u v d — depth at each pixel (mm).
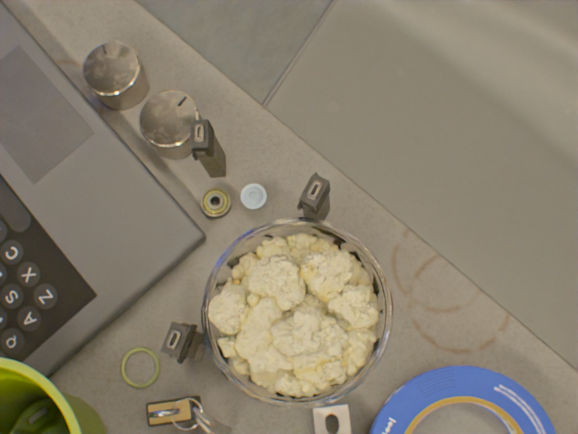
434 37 810
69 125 500
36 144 498
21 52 516
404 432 429
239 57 1319
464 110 795
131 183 487
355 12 809
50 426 463
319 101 792
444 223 765
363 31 808
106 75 491
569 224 748
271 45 1320
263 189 480
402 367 462
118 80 490
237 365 421
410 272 475
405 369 461
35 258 479
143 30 532
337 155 782
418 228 765
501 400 429
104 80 491
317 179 422
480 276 744
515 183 770
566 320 714
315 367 410
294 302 414
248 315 418
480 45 805
